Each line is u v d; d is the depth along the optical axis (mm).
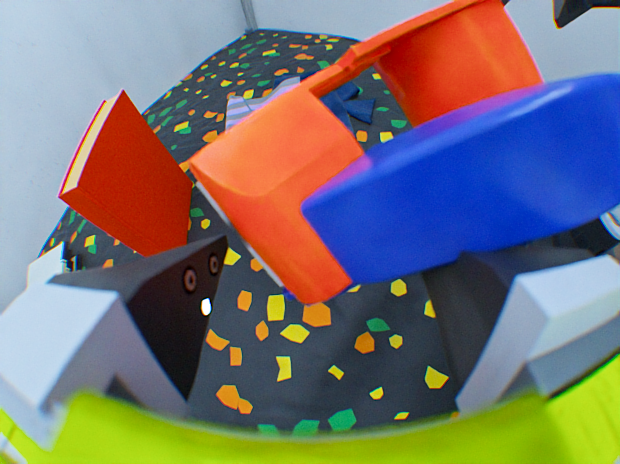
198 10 491
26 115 266
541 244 247
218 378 277
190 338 64
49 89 291
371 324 287
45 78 268
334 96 416
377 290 303
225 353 291
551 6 196
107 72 397
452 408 228
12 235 322
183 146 454
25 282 373
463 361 52
